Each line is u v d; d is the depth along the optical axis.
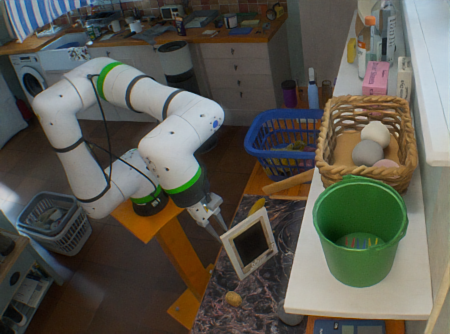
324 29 2.627
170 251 1.355
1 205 2.138
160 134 0.696
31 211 1.859
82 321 1.530
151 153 0.671
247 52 2.728
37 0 0.571
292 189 1.338
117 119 3.239
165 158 0.688
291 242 1.130
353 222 0.601
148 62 2.808
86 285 1.732
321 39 2.679
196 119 0.764
